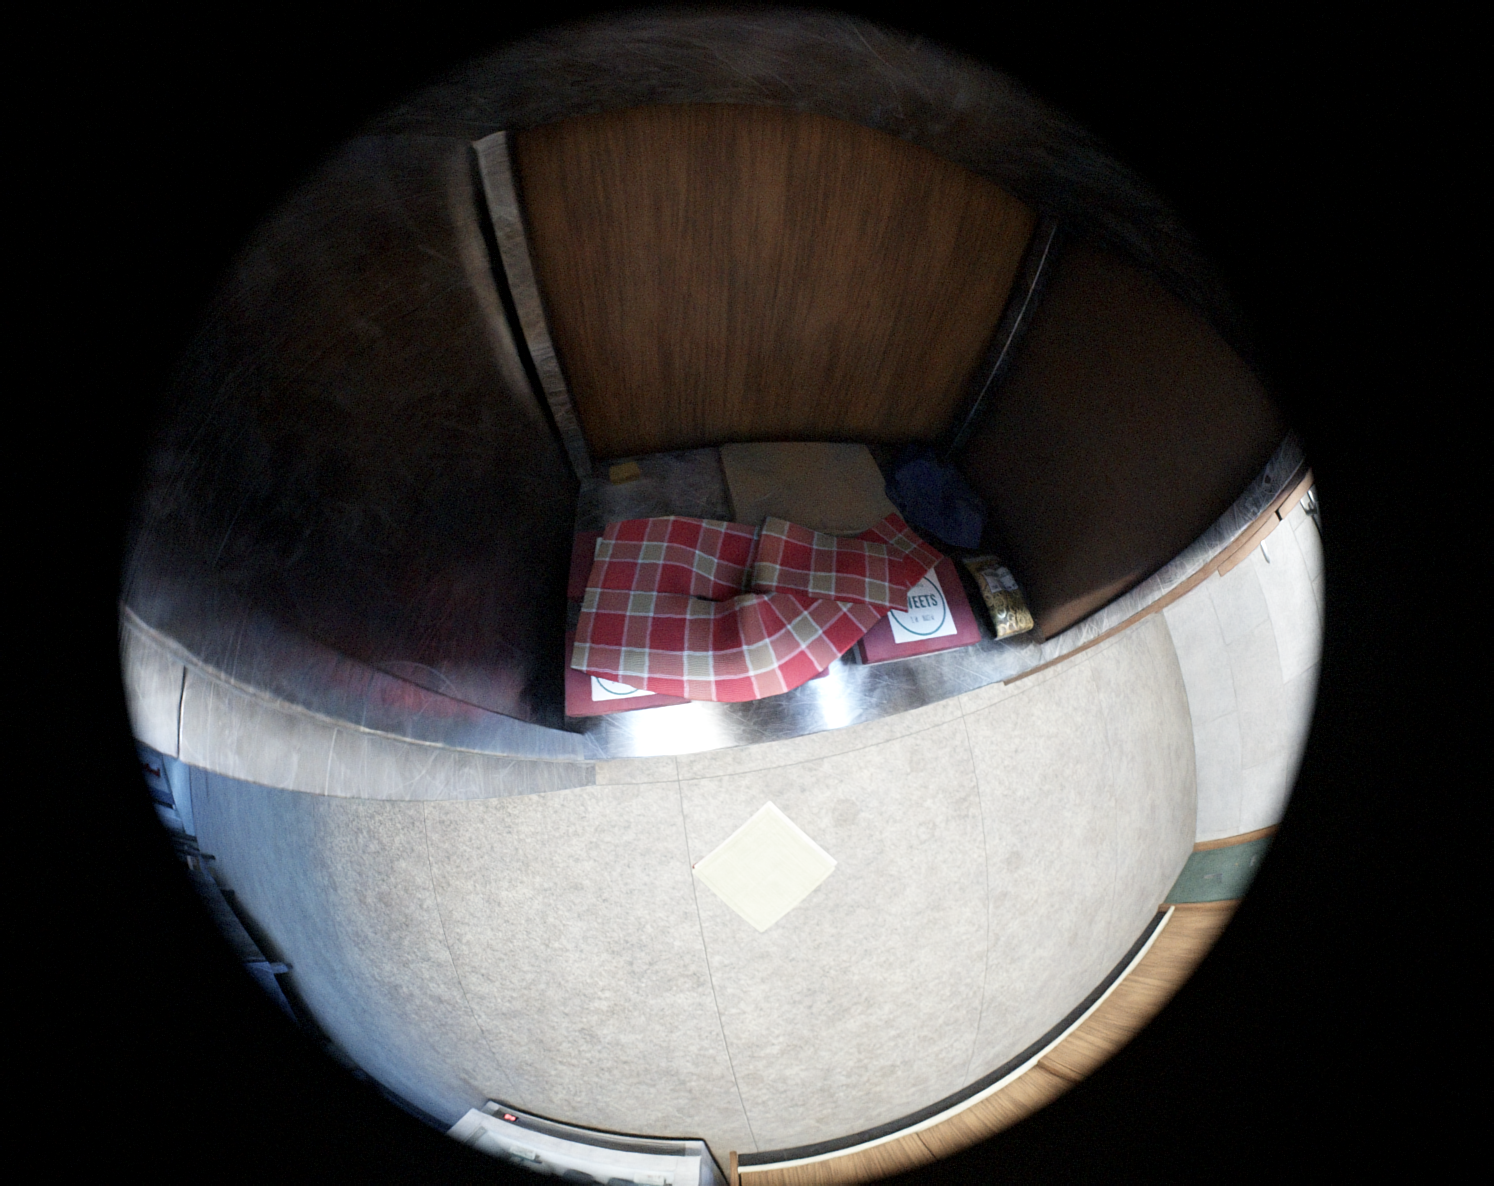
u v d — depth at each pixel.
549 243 0.267
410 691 0.145
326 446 0.103
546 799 0.526
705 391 0.563
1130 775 0.450
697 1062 0.245
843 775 0.558
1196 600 0.492
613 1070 0.208
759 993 0.352
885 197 0.226
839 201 0.246
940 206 0.213
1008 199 0.145
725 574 0.520
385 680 0.126
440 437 0.229
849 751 0.578
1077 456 0.357
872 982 0.344
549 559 0.500
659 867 0.482
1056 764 0.520
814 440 0.698
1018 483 0.522
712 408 0.600
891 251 0.313
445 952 0.312
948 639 0.432
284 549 0.081
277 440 0.062
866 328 0.453
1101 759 0.499
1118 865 0.320
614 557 0.487
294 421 0.071
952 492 0.599
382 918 0.303
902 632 0.437
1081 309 0.211
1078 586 0.407
